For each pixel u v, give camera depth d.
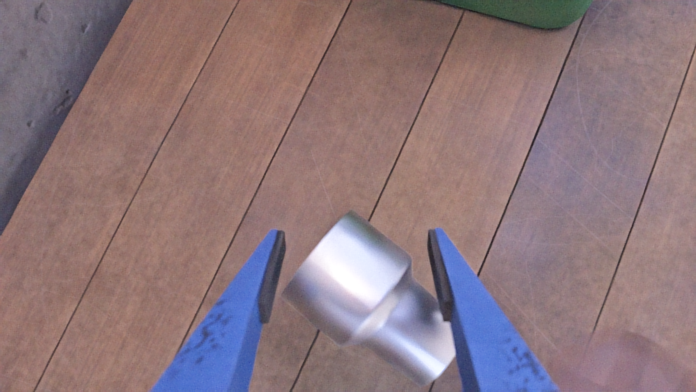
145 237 0.265
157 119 0.277
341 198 0.261
